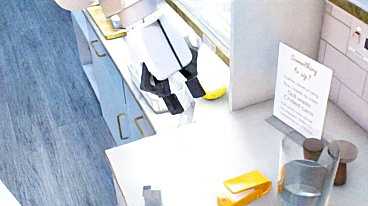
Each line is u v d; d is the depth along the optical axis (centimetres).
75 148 248.9
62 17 368.5
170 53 85.1
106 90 218.8
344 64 115.6
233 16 107.7
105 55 193.0
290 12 113.2
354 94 115.3
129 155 112.4
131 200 101.4
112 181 229.0
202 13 189.7
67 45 334.0
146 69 83.4
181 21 195.5
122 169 108.9
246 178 98.3
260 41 114.5
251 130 117.3
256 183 97.4
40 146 251.5
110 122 235.5
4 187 109.1
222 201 96.4
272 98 127.3
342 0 76.2
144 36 82.5
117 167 109.5
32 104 281.2
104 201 219.3
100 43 198.3
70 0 78.4
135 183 105.3
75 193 224.1
